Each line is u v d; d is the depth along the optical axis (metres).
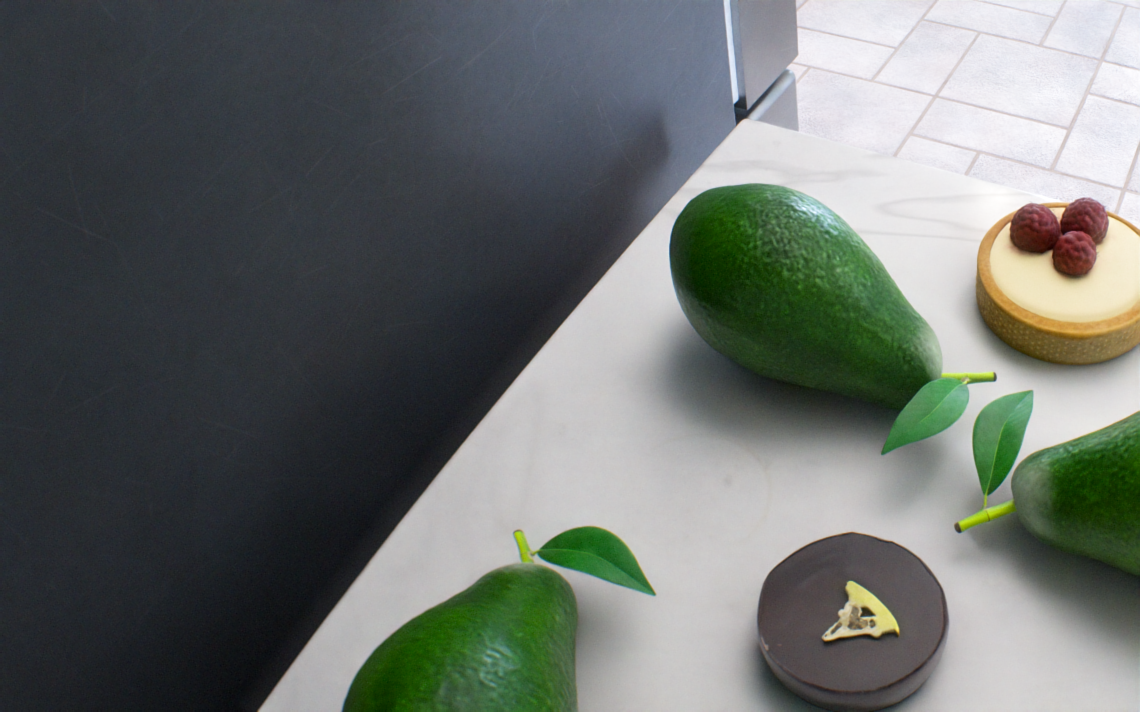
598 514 0.335
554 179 0.456
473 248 0.410
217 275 0.273
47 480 0.205
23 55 0.181
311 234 0.314
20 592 0.190
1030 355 0.396
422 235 0.375
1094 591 0.314
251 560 0.302
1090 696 0.283
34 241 0.196
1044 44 2.349
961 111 2.128
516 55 0.405
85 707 0.213
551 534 0.327
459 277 0.404
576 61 0.448
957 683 0.288
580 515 0.334
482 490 0.339
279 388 0.310
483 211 0.411
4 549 0.185
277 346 0.307
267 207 0.291
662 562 0.321
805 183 0.480
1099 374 0.389
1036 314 0.389
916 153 2.013
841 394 0.365
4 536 0.186
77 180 0.209
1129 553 0.290
